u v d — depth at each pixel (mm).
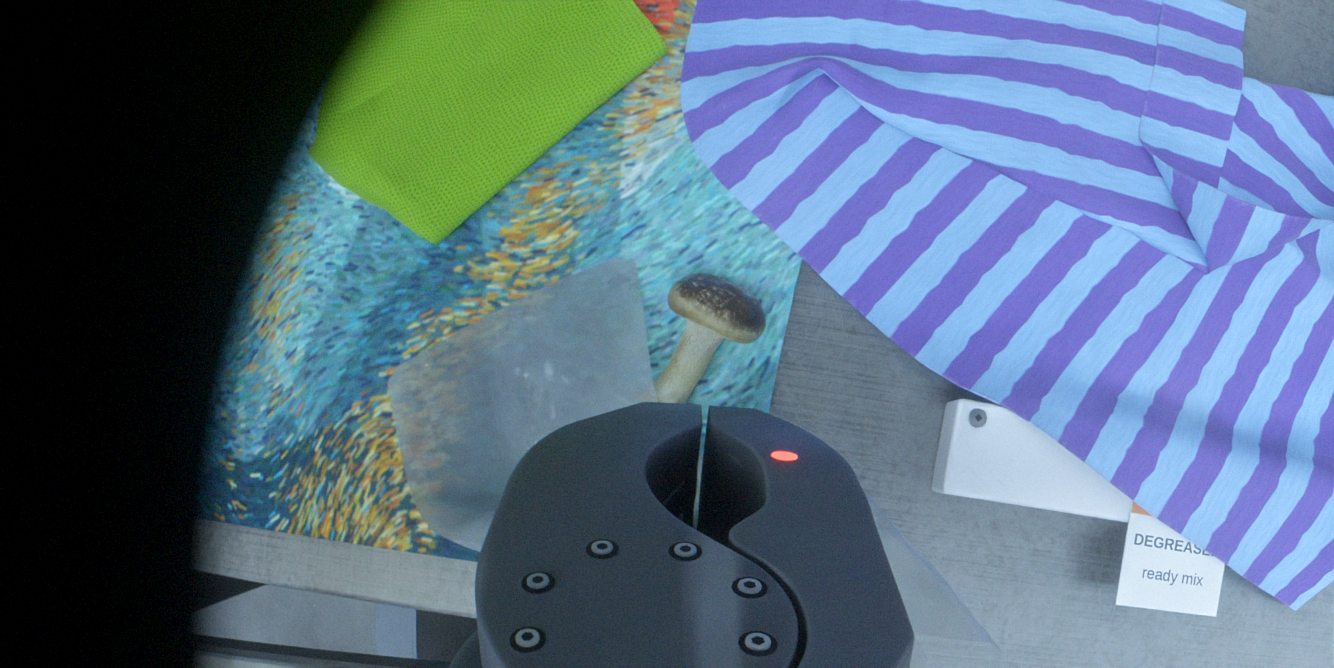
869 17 300
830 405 326
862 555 130
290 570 211
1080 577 386
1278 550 405
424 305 231
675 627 101
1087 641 391
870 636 114
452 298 238
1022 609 375
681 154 277
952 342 342
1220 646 422
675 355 278
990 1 325
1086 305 369
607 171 263
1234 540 390
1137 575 373
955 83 316
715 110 274
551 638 89
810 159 302
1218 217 360
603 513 114
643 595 103
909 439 343
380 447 230
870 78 294
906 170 323
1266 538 399
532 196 248
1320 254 419
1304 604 442
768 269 303
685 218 283
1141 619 402
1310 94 392
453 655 721
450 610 256
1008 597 372
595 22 237
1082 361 371
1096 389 372
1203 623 417
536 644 87
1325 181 404
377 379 225
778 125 293
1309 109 393
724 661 99
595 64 238
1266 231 364
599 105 249
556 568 100
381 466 231
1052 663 384
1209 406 402
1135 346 380
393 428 232
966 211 338
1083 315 369
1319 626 447
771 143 293
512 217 245
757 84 273
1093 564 388
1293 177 393
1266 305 409
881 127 314
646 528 115
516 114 227
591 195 261
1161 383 390
